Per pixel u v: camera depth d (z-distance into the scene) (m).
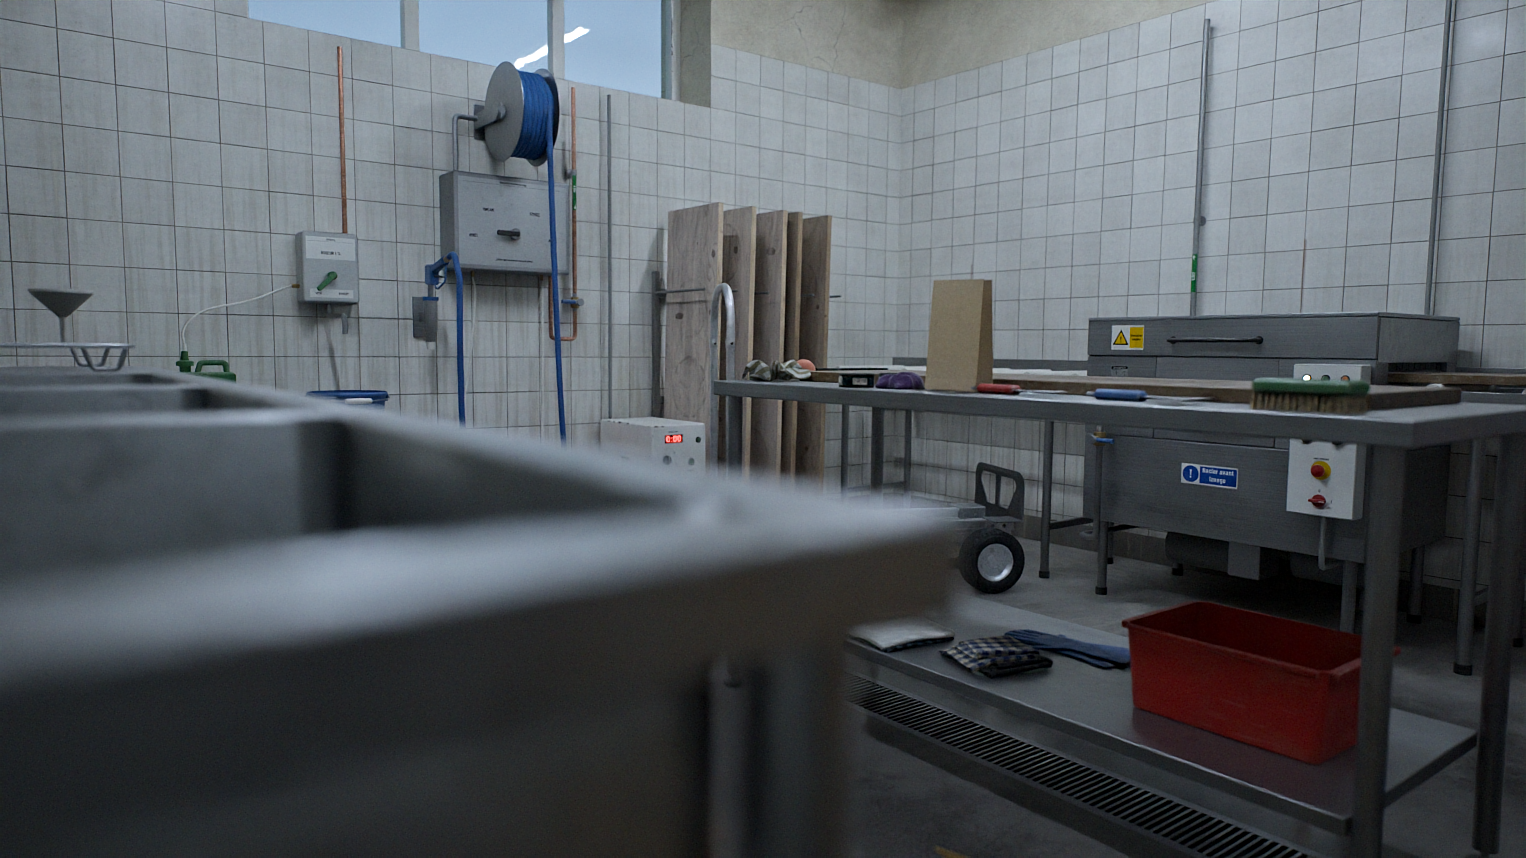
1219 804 2.067
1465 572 2.900
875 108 5.366
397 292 3.867
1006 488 5.019
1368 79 3.631
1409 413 1.512
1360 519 3.034
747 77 4.827
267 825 0.244
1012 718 2.531
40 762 0.173
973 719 2.523
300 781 0.248
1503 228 3.329
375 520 0.659
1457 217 3.430
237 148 3.494
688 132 4.640
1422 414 1.490
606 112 4.370
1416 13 3.503
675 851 0.322
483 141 4.037
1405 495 3.197
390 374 3.873
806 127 5.078
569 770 0.295
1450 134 3.437
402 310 3.884
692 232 4.382
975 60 5.059
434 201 3.931
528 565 0.240
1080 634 2.423
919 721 2.507
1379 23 3.596
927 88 5.325
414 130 3.864
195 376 1.503
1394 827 1.979
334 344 3.738
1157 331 3.530
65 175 3.200
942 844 1.887
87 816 0.178
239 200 3.509
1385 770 1.450
